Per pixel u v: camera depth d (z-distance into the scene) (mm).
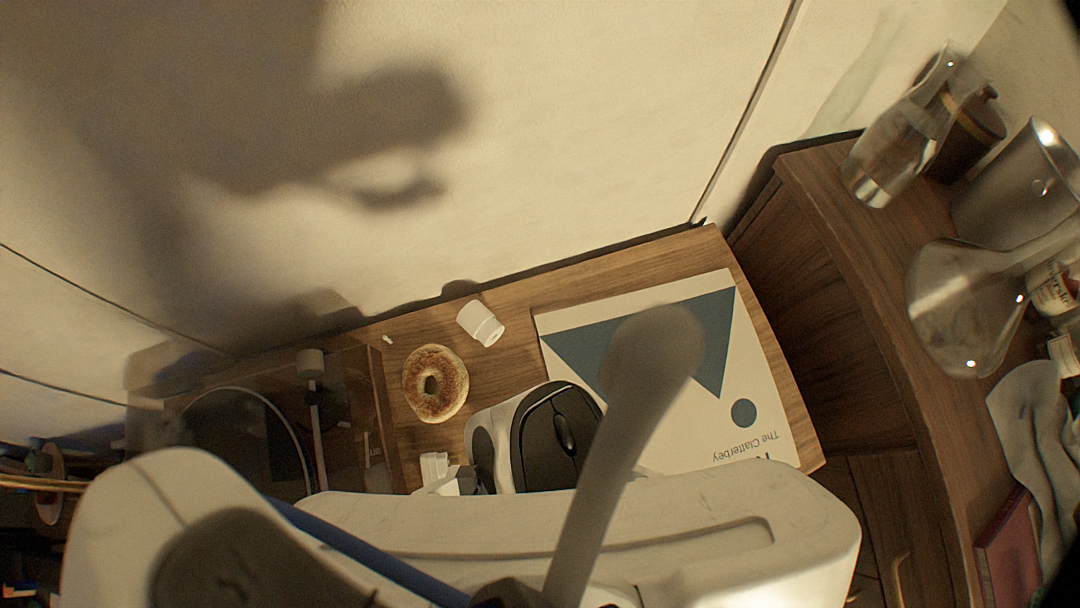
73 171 184
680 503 106
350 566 91
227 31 167
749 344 471
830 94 354
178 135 211
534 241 505
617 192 451
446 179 354
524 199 416
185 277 348
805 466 392
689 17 243
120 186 219
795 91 342
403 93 256
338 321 556
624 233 555
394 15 200
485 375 505
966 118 278
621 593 67
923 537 239
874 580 309
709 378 460
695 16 243
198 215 284
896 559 259
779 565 58
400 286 514
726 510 95
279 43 189
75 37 116
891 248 343
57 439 751
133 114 179
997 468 201
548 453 180
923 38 267
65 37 112
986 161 329
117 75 151
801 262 461
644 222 540
